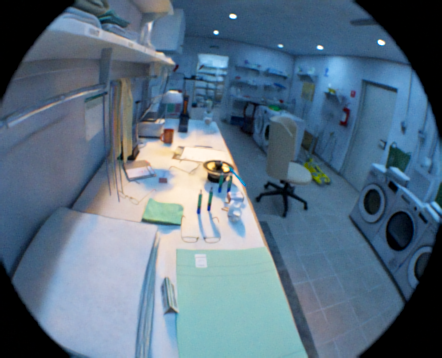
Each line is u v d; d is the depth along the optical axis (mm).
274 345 357
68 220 459
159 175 963
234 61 5280
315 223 2286
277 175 2189
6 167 307
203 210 822
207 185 994
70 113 640
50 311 226
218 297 486
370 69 2462
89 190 818
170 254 604
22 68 244
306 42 3282
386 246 1673
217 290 507
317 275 1586
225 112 6059
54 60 370
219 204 872
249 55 5206
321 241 2005
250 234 730
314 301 1332
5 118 128
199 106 8146
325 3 1250
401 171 1848
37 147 455
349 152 3471
